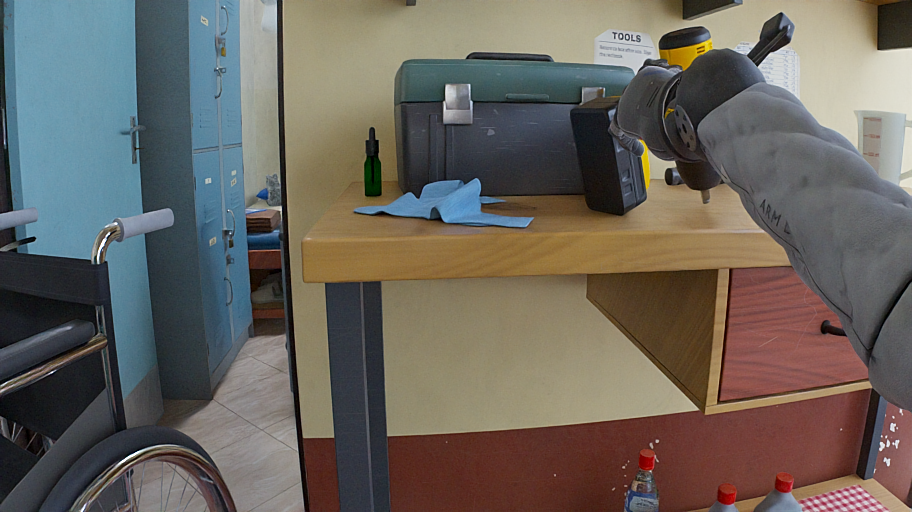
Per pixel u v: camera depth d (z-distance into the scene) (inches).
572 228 24.60
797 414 54.11
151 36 84.42
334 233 23.95
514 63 33.91
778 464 54.94
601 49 45.82
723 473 54.25
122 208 76.08
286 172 45.22
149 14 83.75
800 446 54.90
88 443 32.32
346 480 26.03
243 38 172.76
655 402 51.89
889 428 56.26
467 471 51.17
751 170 12.28
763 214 12.07
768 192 11.87
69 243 60.64
